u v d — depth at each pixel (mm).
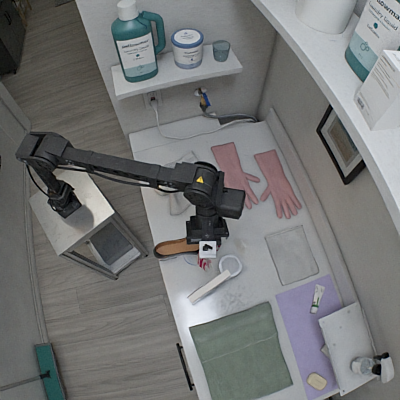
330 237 971
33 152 689
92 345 1718
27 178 2141
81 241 1139
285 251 1035
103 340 1733
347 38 481
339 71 439
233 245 1058
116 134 2334
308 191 1058
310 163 1017
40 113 2467
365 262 804
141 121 1206
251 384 858
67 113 2447
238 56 1003
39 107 2498
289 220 1090
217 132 1246
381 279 730
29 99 2551
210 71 861
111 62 869
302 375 868
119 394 1592
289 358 896
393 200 350
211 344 909
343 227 898
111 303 1829
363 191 744
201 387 867
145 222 2042
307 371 872
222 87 1148
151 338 1742
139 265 1927
